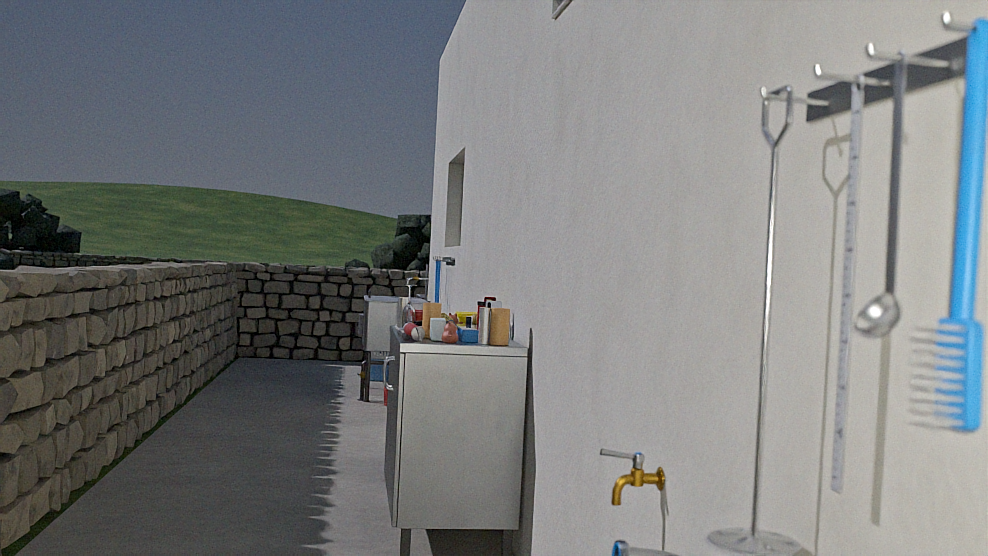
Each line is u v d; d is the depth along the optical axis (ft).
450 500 12.784
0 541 12.114
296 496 16.034
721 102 6.532
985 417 3.643
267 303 36.888
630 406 8.291
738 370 6.026
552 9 12.405
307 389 28.886
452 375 12.764
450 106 26.453
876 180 4.516
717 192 6.529
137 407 19.824
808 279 5.154
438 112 30.455
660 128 7.841
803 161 5.278
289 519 14.614
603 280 9.397
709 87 6.772
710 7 6.823
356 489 16.749
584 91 10.591
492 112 17.931
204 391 27.341
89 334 16.051
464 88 23.061
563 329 11.053
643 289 8.090
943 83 4.017
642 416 7.939
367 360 26.976
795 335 5.273
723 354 6.283
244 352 36.668
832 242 4.911
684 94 7.294
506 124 16.138
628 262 8.572
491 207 17.435
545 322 12.094
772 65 5.738
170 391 23.230
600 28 10.005
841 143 4.865
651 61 8.173
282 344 36.953
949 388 3.425
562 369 11.001
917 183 4.177
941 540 3.871
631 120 8.695
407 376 12.679
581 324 10.203
